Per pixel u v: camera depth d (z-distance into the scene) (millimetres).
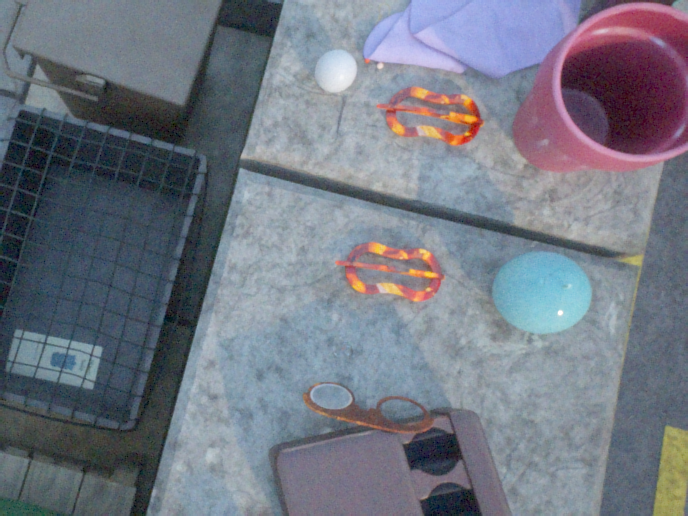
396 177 759
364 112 770
